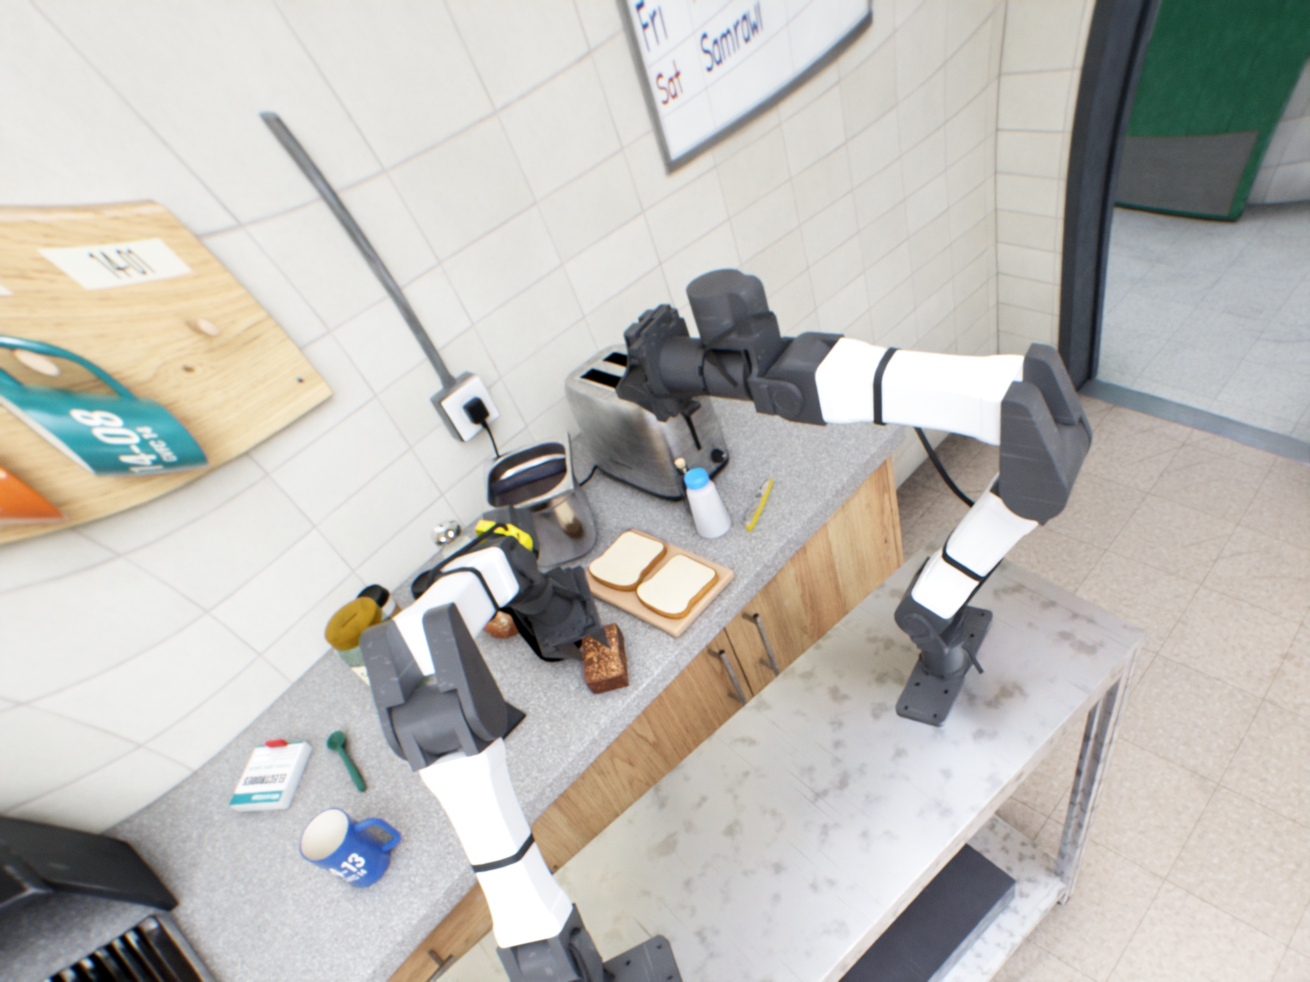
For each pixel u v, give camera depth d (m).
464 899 1.101
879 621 1.078
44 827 1.083
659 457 1.286
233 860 1.105
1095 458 2.579
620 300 1.488
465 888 1.039
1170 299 3.053
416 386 1.250
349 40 1.052
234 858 1.107
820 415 0.719
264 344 1.045
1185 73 3.137
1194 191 3.311
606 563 1.268
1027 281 2.489
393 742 0.650
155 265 0.972
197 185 0.995
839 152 1.739
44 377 0.957
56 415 0.917
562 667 1.195
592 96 1.262
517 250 1.273
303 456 1.157
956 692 0.976
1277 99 3.028
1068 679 0.968
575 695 1.158
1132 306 3.064
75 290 0.951
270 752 1.186
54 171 0.949
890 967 1.514
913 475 2.694
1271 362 2.720
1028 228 2.337
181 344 0.998
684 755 1.375
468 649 0.657
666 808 0.970
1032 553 2.391
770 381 0.706
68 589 1.043
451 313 1.237
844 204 1.836
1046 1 1.947
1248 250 3.157
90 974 1.011
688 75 1.366
